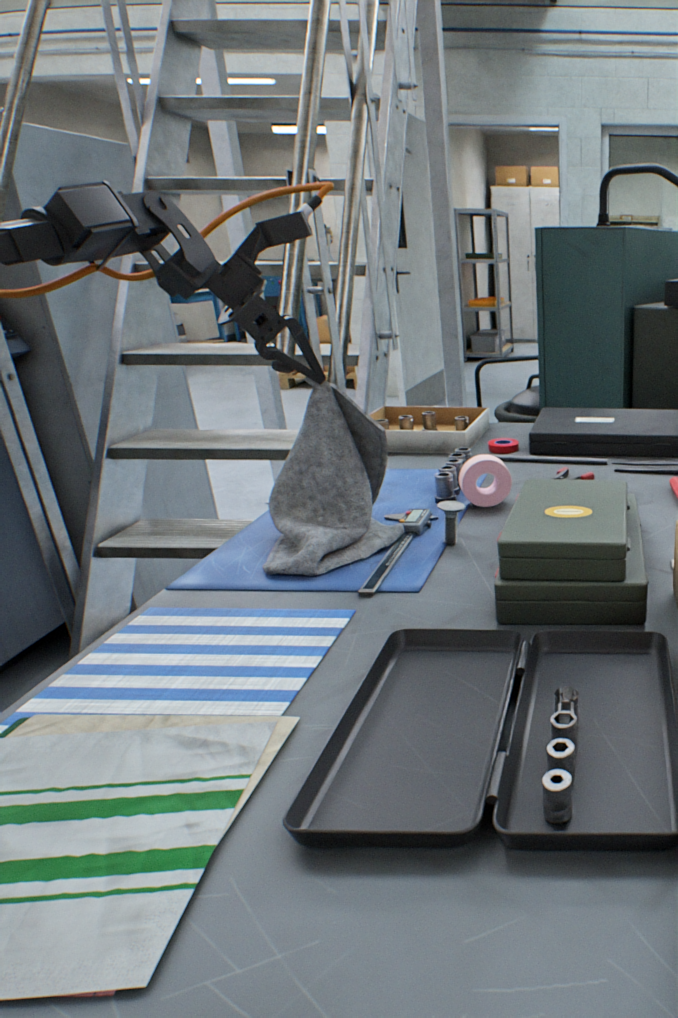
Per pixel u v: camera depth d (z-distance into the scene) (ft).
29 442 5.243
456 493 3.238
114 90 20.904
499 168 28.401
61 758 1.527
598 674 1.898
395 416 4.501
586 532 2.137
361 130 5.495
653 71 16.374
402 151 6.940
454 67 16.283
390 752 1.581
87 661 1.908
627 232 5.390
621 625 2.167
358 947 1.149
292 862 1.305
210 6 8.674
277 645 2.007
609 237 5.438
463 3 15.742
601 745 1.626
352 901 1.230
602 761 1.574
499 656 1.966
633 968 1.126
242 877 1.271
